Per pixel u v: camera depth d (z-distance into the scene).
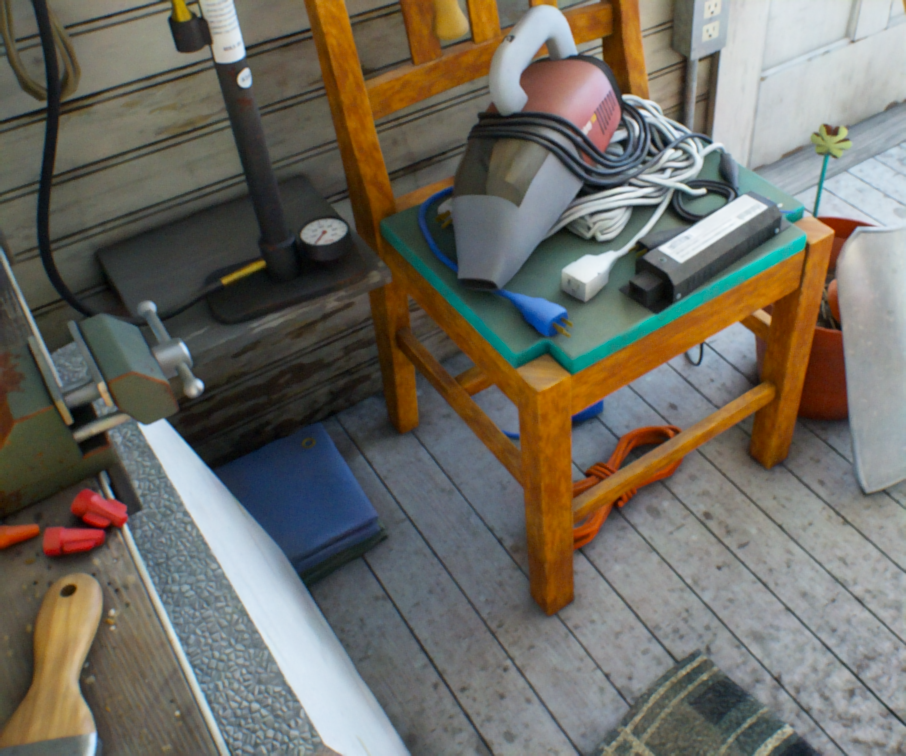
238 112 0.982
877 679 1.232
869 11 2.006
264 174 1.035
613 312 1.088
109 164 1.146
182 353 0.605
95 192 1.154
